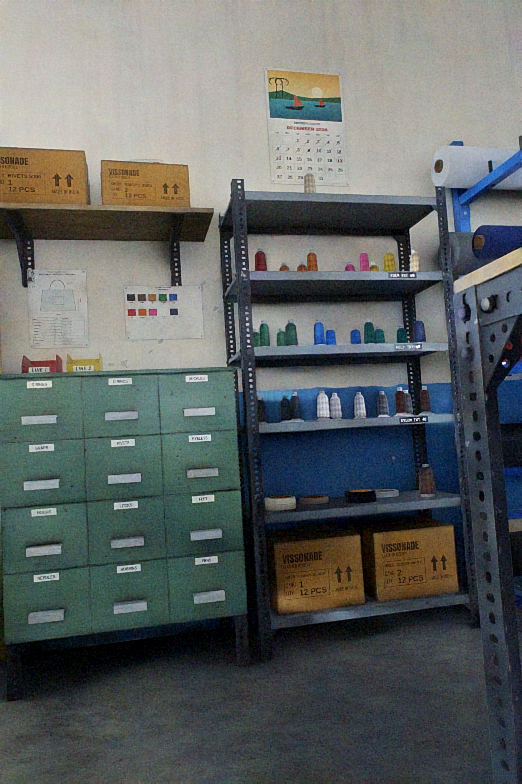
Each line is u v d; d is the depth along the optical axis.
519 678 0.568
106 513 1.780
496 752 0.547
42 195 1.942
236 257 1.991
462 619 2.167
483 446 0.546
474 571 2.081
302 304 2.400
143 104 2.322
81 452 1.778
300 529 2.223
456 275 2.564
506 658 0.526
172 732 1.456
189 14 2.392
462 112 2.635
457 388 2.123
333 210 2.235
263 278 1.999
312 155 2.457
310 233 2.407
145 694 1.687
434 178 2.461
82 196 1.971
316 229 2.414
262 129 2.422
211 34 2.406
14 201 1.921
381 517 2.402
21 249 2.143
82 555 1.756
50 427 1.764
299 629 2.167
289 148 2.437
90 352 2.204
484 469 0.546
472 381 0.566
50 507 1.747
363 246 2.479
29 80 2.233
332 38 2.523
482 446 0.547
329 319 2.420
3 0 2.235
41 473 1.749
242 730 1.445
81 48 2.286
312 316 2.405
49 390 1.772
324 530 2.154
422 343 2.109
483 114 2.658
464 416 0.575
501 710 0.537
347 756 1.300
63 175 1.963
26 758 1.375
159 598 1.794
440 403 2.500
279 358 2.301
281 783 1.215
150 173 2.032
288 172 2.427
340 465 2.382
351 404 2.412
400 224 2.434
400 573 2.060
